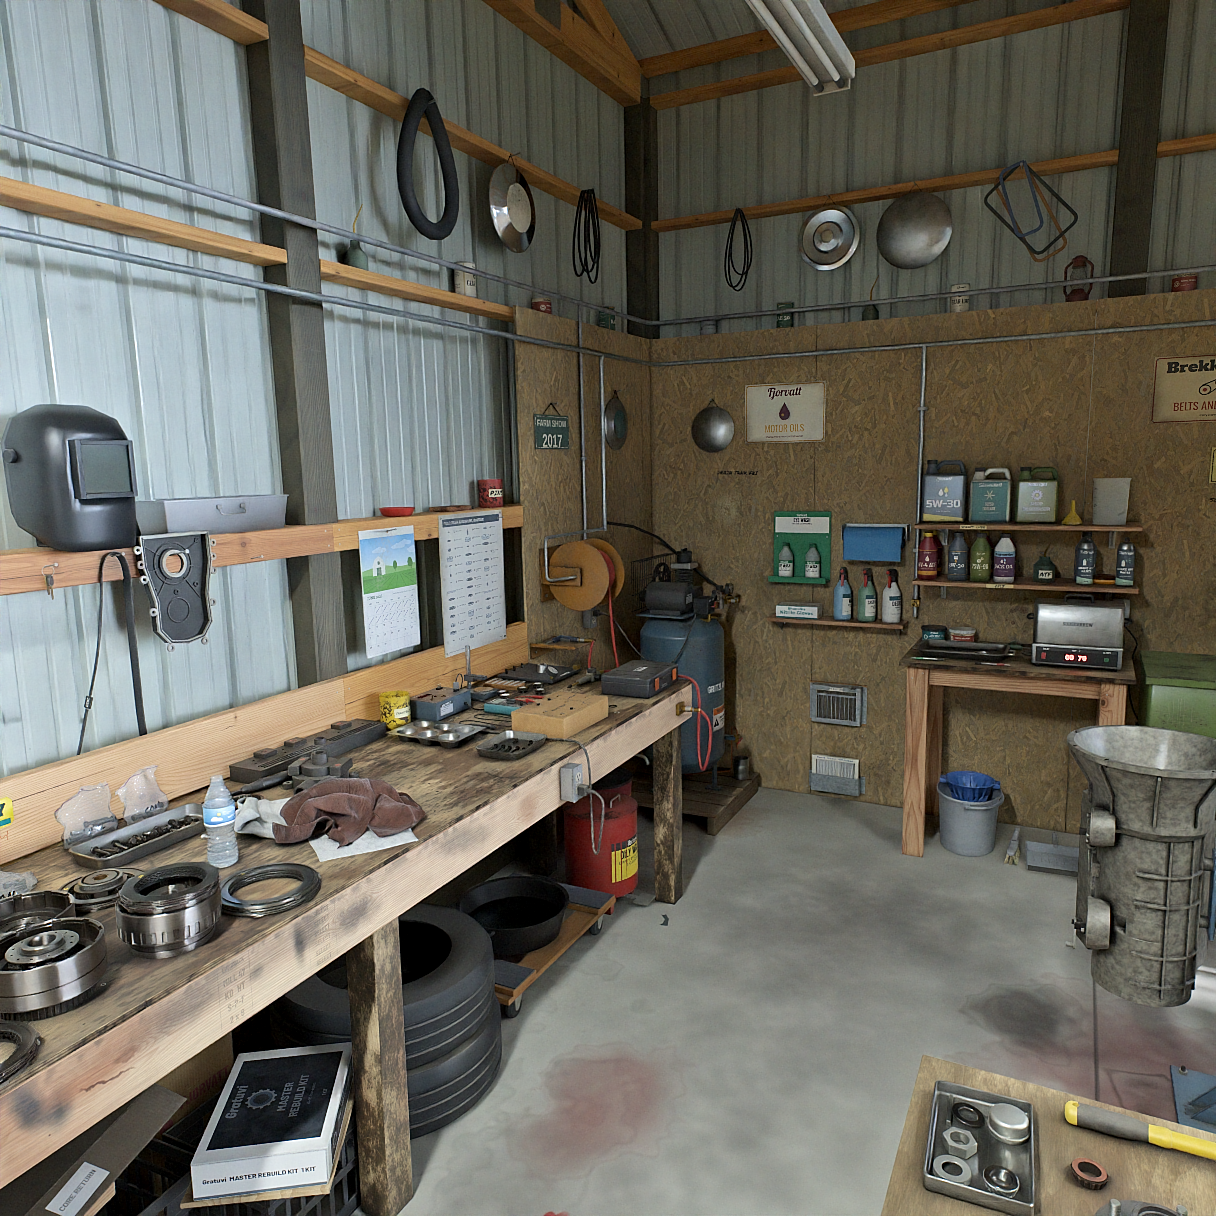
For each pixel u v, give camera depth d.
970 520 4.243
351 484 3.216
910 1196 1.198
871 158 4.498
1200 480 3.974
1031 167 4.118
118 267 2.441
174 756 2.482
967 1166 1.229
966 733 4.560
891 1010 3.042
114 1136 1.928
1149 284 4.070
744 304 4.883
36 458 2.045
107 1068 1.508
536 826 4.031
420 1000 2.464
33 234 2.034
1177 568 4.059
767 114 4.687
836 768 4.851
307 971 1.891
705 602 4.465
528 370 3.935
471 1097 2.587
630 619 4.966
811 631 4.835
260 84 2.731
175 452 2.593
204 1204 1.952
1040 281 4.253
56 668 2.327
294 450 2.887
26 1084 1.393
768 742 5.036
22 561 2.104
